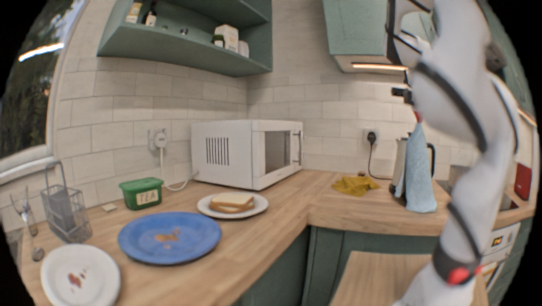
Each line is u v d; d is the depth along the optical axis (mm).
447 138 797
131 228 411
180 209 615
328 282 645
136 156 719
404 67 715
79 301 120
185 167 962
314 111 1166
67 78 360
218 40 793
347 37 725
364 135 1022
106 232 394
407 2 251
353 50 720
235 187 876
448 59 120
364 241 572
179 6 733
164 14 676
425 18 490
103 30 441
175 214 524
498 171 96
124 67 599
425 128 868
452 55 113
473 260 108
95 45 438
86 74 444
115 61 551
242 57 862
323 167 1188
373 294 282
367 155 1058
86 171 510
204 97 1030
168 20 710
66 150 420
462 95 117
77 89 423
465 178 164
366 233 567
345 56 768
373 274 343
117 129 627
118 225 448
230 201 607
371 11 635
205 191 813
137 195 563
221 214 545
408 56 407
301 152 1026
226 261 364
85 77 444
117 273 233
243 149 795
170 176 884
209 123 859
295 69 1186
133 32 415
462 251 131
